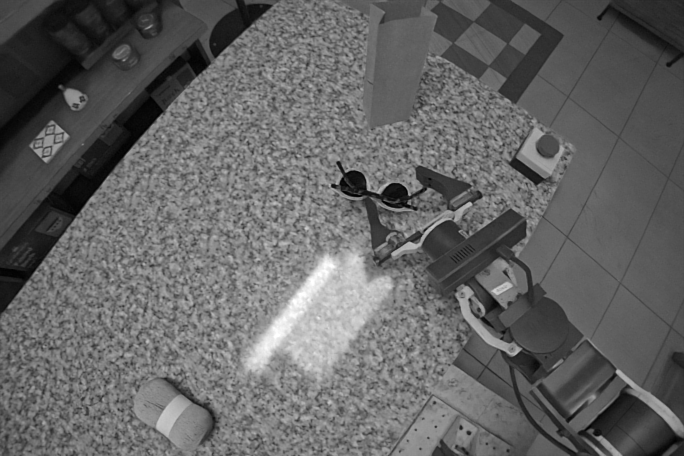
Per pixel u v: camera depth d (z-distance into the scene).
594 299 1.260
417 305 0.574
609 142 1.423
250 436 0.525
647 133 1.438
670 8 1.347
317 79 0.674
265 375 0.548
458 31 1.553
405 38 0.439
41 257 1.114
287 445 0.522
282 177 0.626
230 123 0.652
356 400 0.540
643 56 1.548
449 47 1.529
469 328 0.565
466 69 1.498
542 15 1.595
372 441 0.524
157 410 0.470
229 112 0.658
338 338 0.562
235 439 0.523
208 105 0.662
